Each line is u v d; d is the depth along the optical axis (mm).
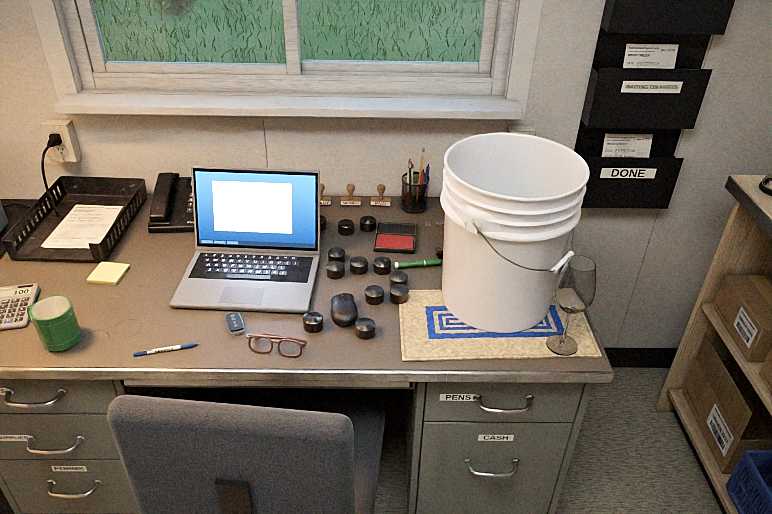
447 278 1460
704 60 1725
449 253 1414
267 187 1613
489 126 1832
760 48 1707
